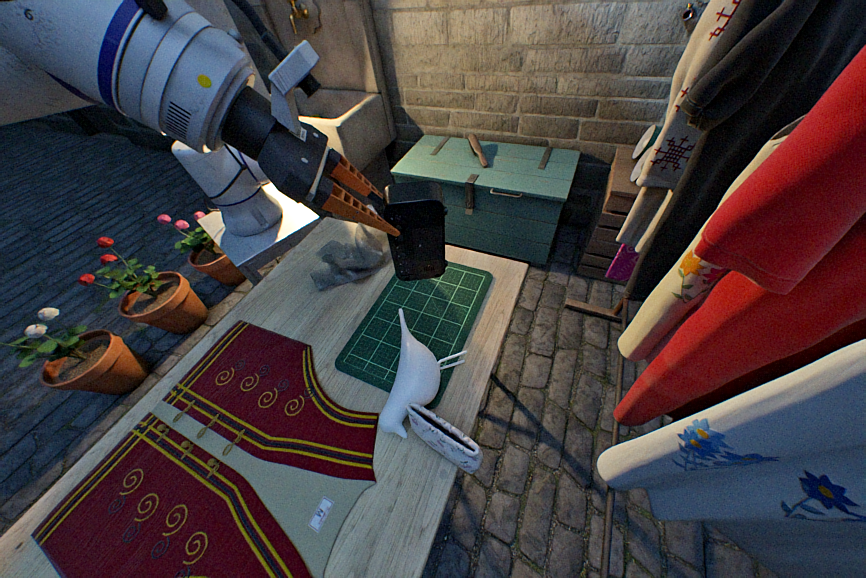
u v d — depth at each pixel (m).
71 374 1.268
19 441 1.338
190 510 0.461
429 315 0.649
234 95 0.227
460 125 1.678
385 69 1.613
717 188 0.471
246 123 0.244
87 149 3.502
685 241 0.545
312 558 0.413
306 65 0.226
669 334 0.478
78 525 0.461
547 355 1.349
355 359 0.599
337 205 0.287
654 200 0.649
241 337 0.657
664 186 0.597
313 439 0.509
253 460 0.500
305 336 0.649
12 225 2.549
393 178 2.189
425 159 1.597
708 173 0.452
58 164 3.294
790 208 0.191
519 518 0.999
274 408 0.550
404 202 0.320
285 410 0.545
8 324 1.802
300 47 0.221
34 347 1.182
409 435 0.502
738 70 0.344
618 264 0.900
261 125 0.249
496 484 1.063
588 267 1.547
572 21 1.172
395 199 0.323
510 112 1.517
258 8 1.546
